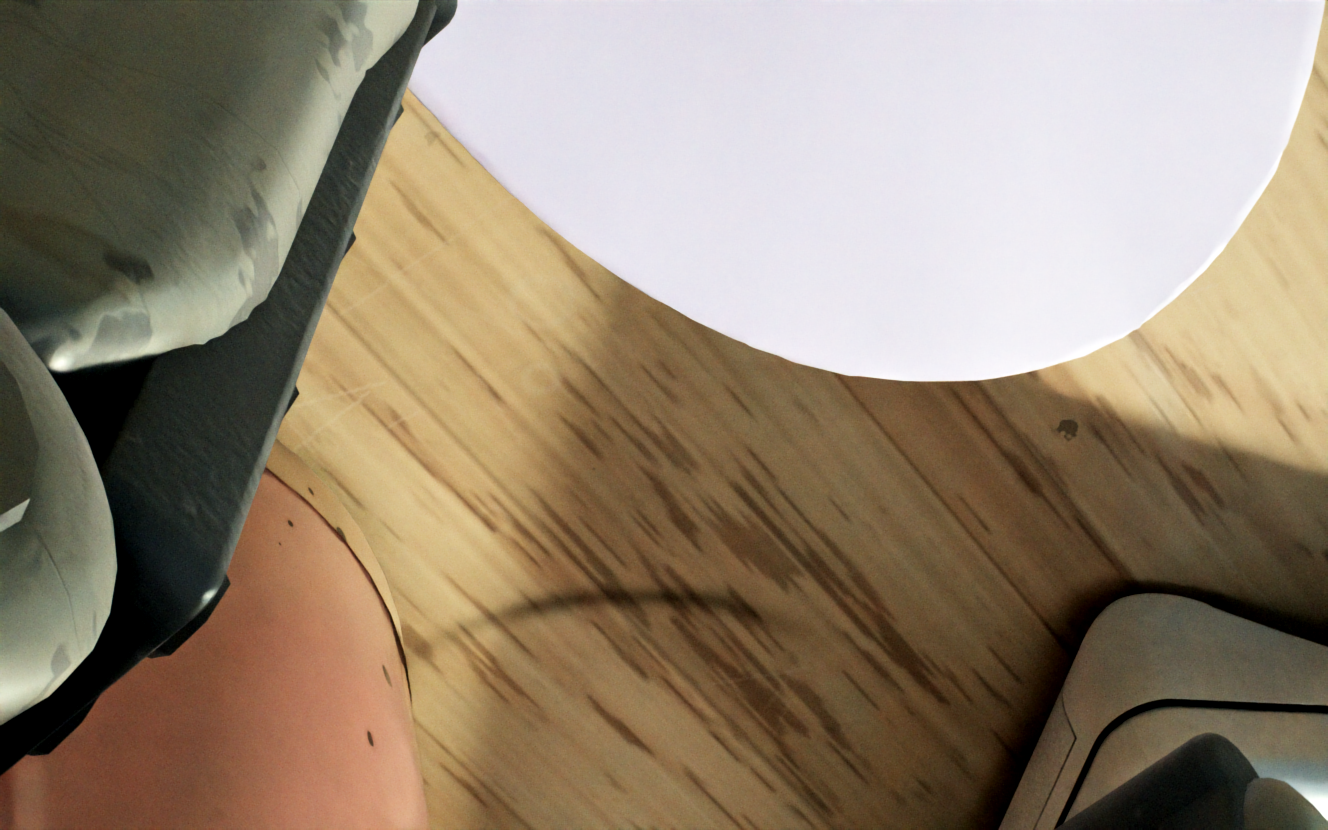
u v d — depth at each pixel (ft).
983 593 0.945
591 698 0.961
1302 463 0.921
